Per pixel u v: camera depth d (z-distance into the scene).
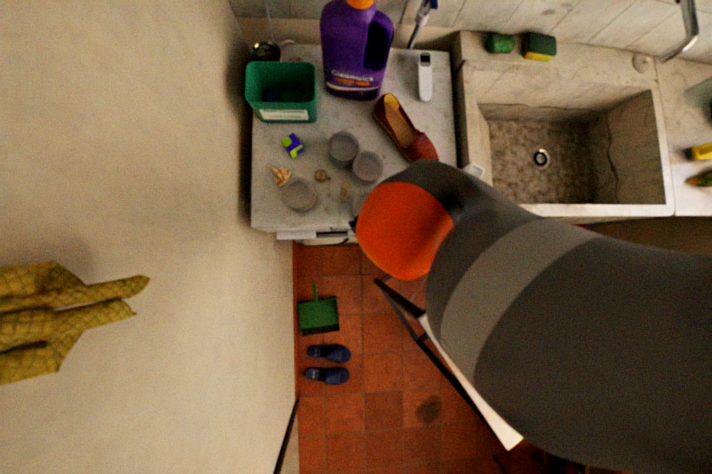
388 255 0.258
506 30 0.665
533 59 0.680
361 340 1.458
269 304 0.912
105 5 0.256
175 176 0.392
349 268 1.478
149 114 0.333
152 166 0.340
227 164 0.583
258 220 0.620
